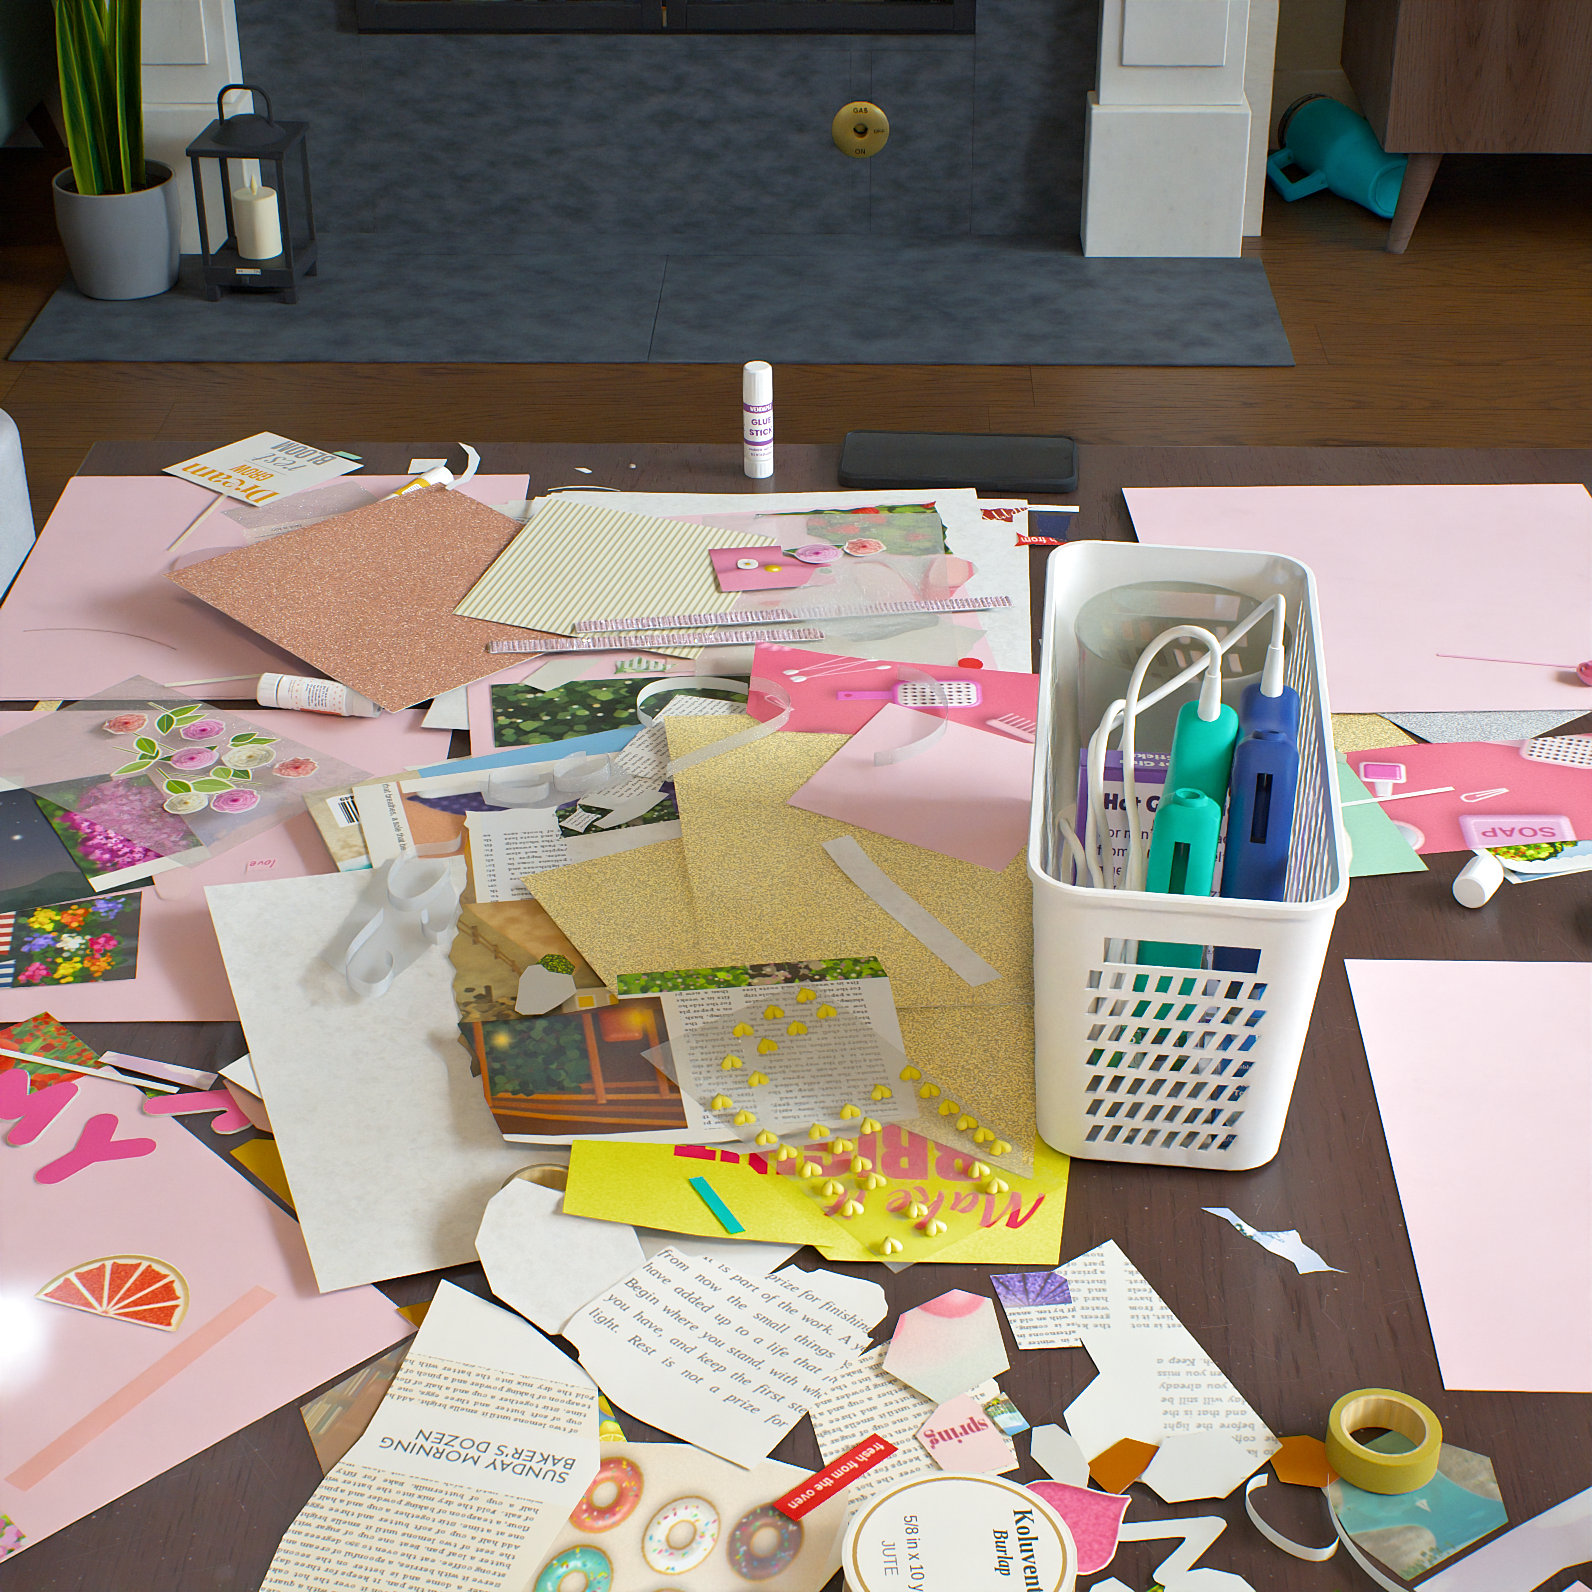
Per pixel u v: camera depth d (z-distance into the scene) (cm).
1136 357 323.3
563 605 168.6
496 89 351.3
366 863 144.9
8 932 140.6
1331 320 334.2
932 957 137.6
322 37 348.5
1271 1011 118.5
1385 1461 106.5
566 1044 130.2
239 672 164.3
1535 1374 112.8
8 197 375.6
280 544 173.4
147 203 334.9
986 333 329.9
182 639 167.9
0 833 148.5
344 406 313.7
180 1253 119.7
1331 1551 104.4
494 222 360.1
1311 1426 110.5
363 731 158.4
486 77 350.6
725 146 354.2
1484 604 170.8
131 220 334.7
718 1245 119.9
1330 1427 108.1
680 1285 117.1
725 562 174.1
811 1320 115.9
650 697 160.4
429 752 156.4
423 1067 129.8
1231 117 342.6
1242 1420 110.6
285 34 348.5
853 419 309.7
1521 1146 125.5
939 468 186.7
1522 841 147.5
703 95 351.0
